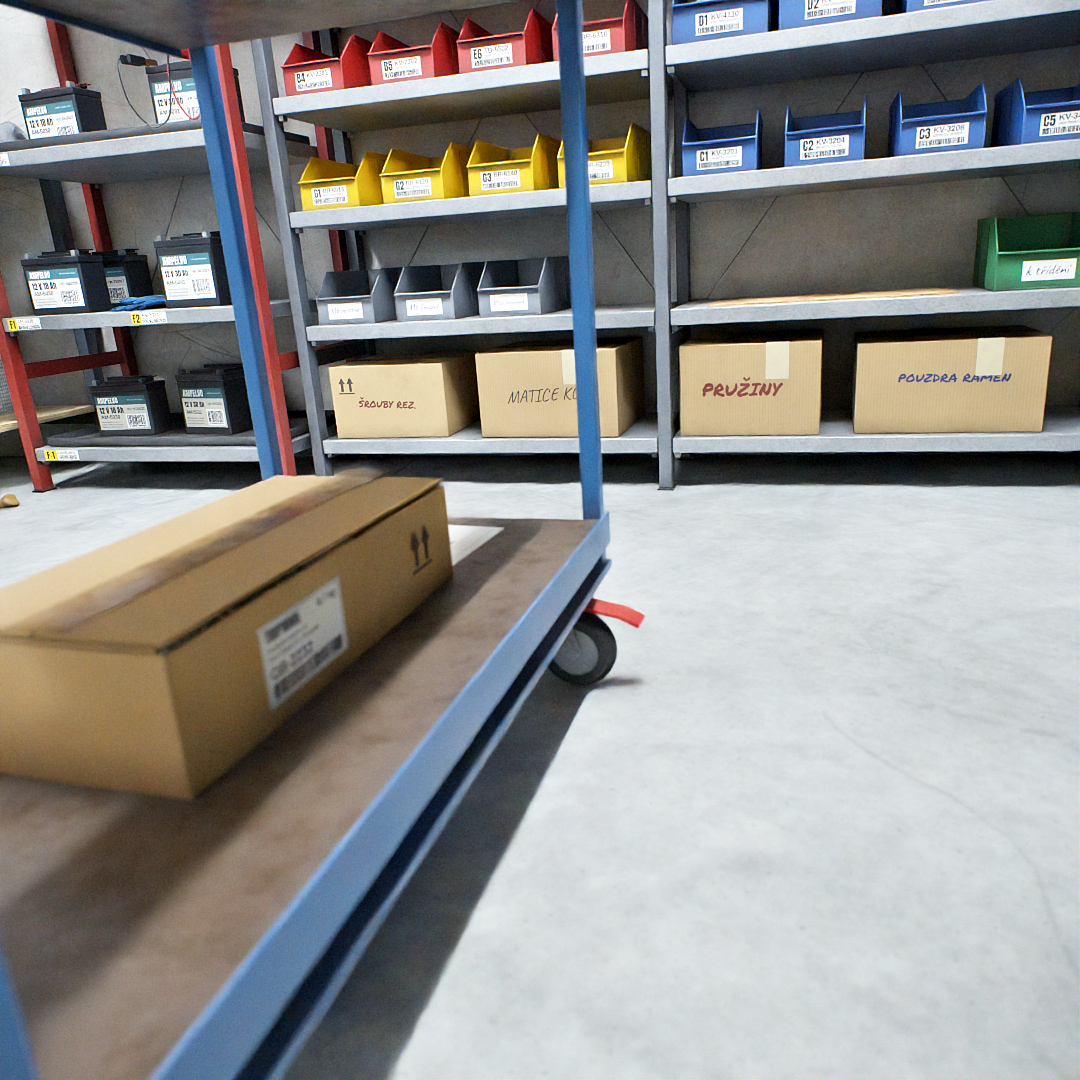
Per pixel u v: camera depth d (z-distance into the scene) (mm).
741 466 2199
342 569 719
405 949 700
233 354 2649
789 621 1266
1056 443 1772
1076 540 1520
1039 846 771
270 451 1213
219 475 2492
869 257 2093
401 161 2100
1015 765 890
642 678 1123
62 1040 387
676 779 902
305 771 583
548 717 1042
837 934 687
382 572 785
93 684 552
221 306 2133
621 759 944
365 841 509
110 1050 380
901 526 1655
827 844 790
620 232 2231
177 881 484
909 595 1331
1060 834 784
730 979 651
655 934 698
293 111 1992
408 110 2053
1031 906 703
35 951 440
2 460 2938
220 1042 387
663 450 1996
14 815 556
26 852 519
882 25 1636
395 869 572
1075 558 1437
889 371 1843
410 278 2164
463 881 773
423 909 742
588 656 1090
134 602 599
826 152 1748
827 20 1680
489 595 875
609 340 2188
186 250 2168
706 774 907
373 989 663
